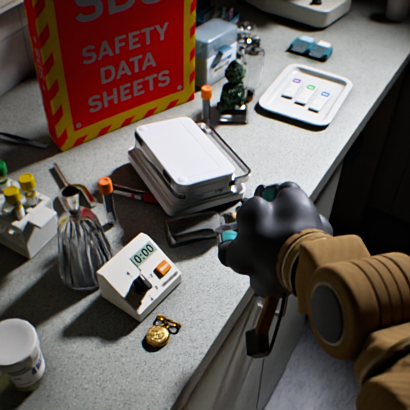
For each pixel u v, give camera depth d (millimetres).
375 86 1037
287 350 1459
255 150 860
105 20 685
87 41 689
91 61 718
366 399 352
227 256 488
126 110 831
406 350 350
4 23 786
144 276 622
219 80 969
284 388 1634
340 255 420
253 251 467
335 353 390
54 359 596
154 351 624
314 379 1668
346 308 364
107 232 716
